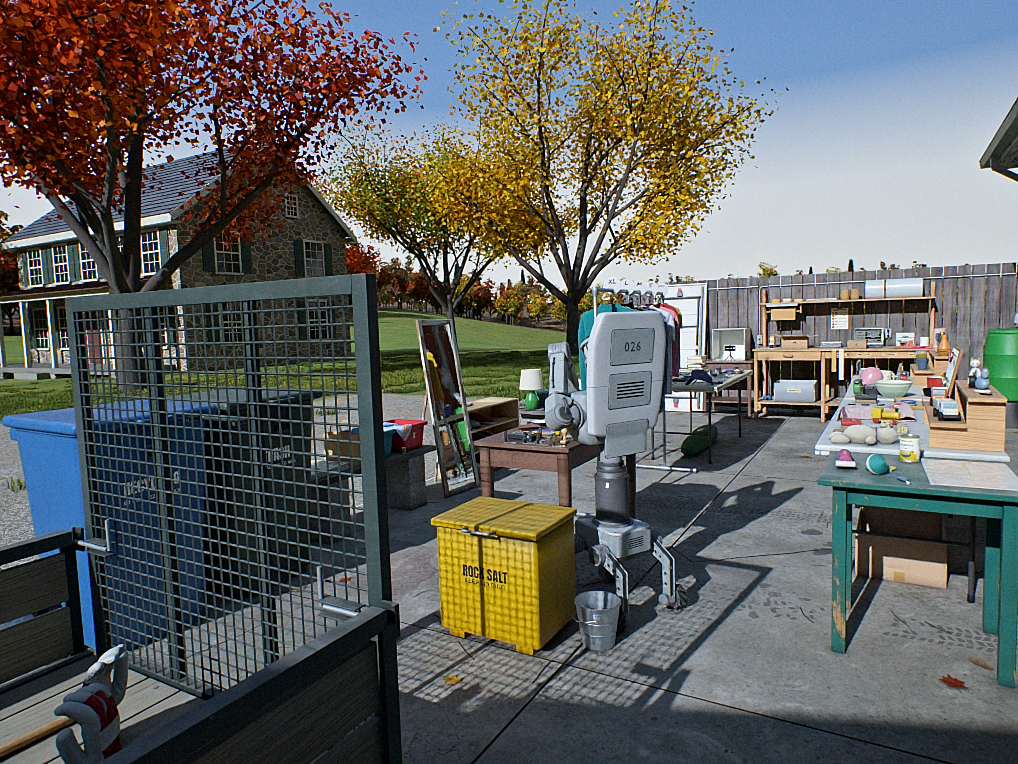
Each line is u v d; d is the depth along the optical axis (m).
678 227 20.925
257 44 13.124
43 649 1.845
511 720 2.287
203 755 0.977
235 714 1.009
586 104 25.082
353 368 21.030
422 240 39.173
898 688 2.398
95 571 1.920
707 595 3.241
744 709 2.303
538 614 2.672
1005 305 7.655
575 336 24.893
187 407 3.029
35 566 1.825
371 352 1.324
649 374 3.042
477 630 2.820
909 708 2.277
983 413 2.913
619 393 2.958
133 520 2.843
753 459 6.181
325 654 1.170
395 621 1.329
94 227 14.471
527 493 5.243
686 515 4.536
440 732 2.230
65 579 1.892
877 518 3.760
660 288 5.707
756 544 3.927
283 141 14.522
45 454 2.799
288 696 1.121
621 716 2.286
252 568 3.389
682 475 5.660
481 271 39.063
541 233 28.378
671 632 2.877
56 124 12.658
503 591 2.735
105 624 1.944
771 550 3.821
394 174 36.749
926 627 2.846
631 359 2.967
